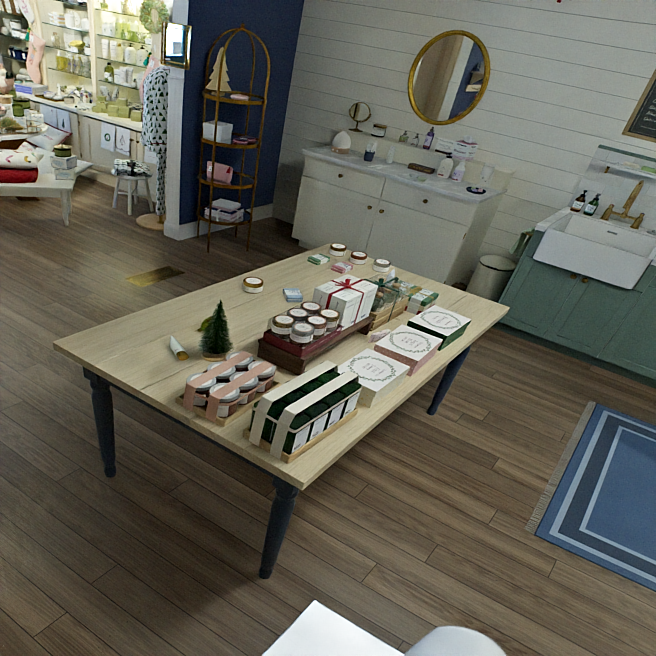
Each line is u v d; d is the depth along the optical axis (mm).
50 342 2762
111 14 4459
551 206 3585
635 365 3187
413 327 1909
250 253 4096
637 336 3106
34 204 4304
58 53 4970
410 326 1914
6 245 3619
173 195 3903
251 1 3399
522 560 2026
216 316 1560
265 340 1641
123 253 3771
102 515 1926
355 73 3828
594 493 2392
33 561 1727
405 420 2640
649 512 2335
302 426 1271
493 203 3620
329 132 4168
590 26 2972
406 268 3859
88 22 4612
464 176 3674
